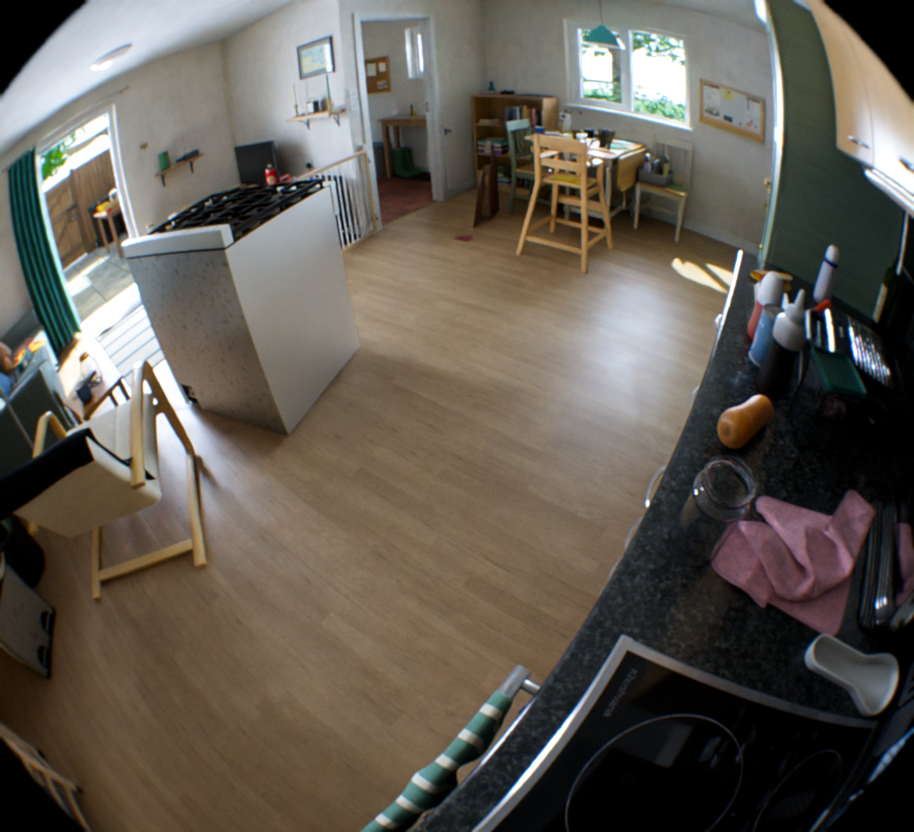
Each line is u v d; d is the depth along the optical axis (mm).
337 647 1281
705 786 263
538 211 3808
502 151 3988
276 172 3313
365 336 2473
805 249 986
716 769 276
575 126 3624
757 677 348
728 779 259
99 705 951
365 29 3887
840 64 318
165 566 1473
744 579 436
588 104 3443
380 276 2987
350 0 2104
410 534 1585
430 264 3067
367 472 1796
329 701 1143
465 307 2623
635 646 408
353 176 3044
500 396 2066
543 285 2778
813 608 385
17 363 1860
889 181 309
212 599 1386
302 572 1481
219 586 1427
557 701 380
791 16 387
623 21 2486
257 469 1830
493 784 317
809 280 1034
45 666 953
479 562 1491
